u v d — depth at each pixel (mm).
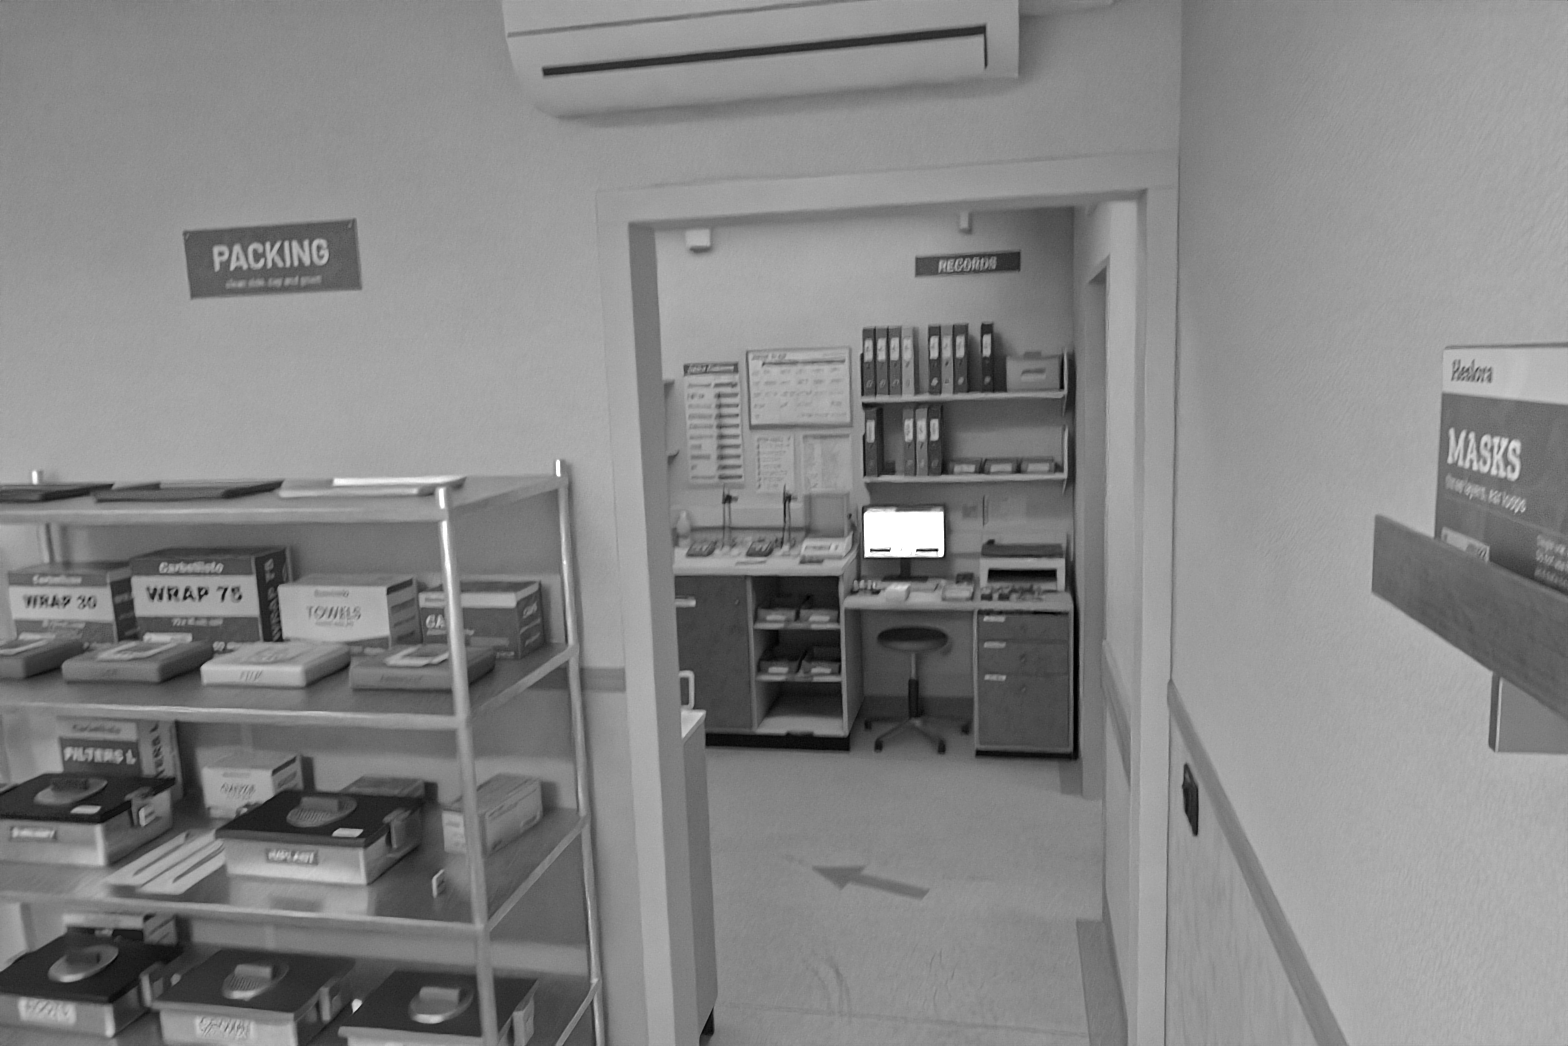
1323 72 1007
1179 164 1873
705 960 2935
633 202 2067
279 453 2307
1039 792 4573
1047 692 4819
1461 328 702
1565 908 573
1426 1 757
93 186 2296
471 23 2082
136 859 2111
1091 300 4185
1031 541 5299
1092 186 1902
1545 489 353
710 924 2985
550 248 2120
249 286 2255
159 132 2246
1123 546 2865
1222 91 1488
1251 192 1313
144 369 2340
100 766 2329
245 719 1834
